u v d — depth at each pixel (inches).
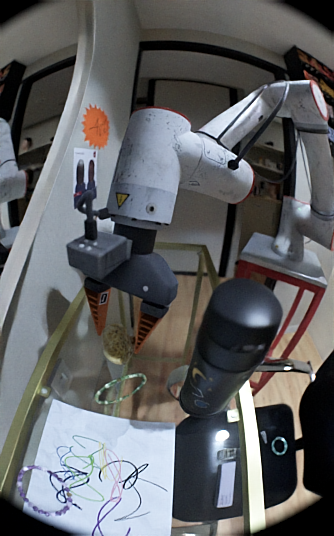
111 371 29.78
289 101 8.72
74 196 15.65
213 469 8.54
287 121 25.01
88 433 5.46
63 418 5.87
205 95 50.19
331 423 5.63
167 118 6.61
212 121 12.15
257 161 84.23
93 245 6.30
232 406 30.51
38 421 7.10
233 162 8.14
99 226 15.76
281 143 76.26
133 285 8.75
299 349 42.29
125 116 26.14
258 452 3.96
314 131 9.20
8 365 6.58
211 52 19.16
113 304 32.34
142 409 31.03
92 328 22.12
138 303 65.40
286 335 49.06
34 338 10.10
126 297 43.43
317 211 15.65
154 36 16.18
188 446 12.60
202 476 7.81
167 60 32.53
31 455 3.93
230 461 9.19
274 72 18.85
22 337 8.73
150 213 7.66
